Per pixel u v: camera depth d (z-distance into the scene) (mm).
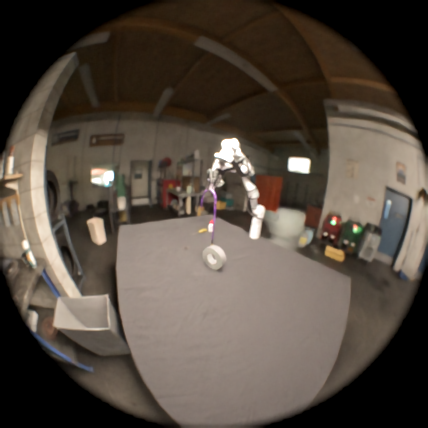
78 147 2916
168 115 4696
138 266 672
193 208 4625
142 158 5082
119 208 2666
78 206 3429
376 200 1468
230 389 104
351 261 1763
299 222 4827
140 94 3062
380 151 996
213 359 231
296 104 3080
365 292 767
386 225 1176
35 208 239
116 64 990
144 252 829
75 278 825
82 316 383
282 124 5237
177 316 408
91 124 2935
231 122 6356
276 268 768
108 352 314
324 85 1376
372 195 1583
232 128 6848
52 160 2051
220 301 516
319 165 6978
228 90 3288
